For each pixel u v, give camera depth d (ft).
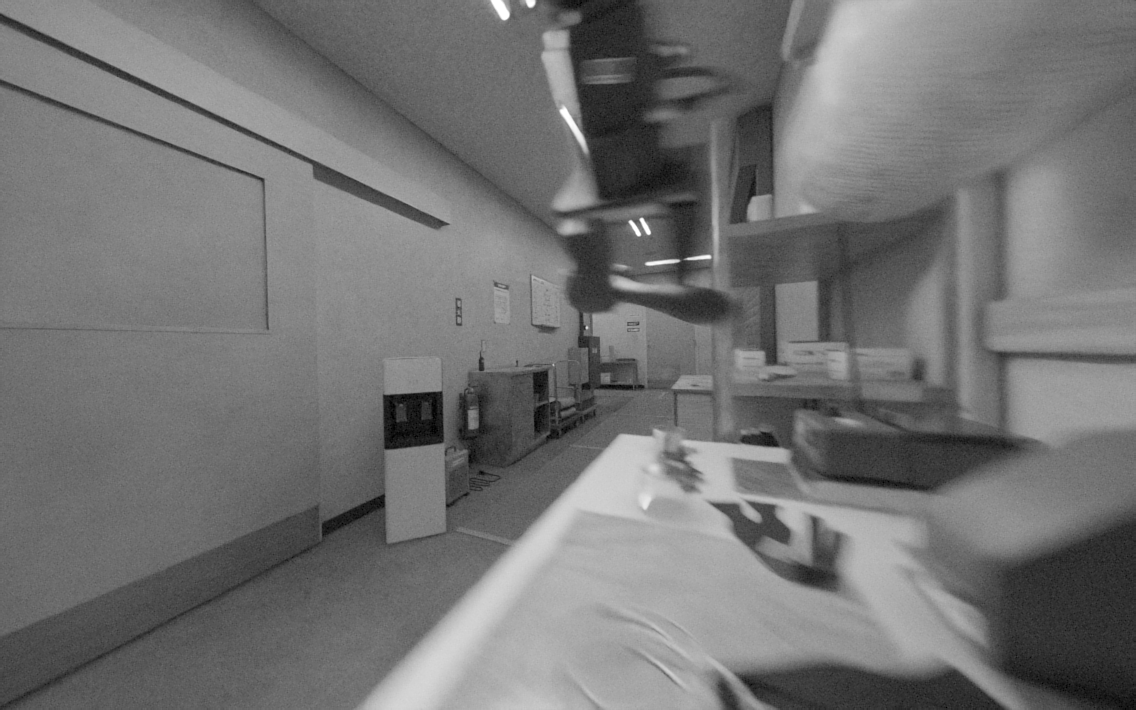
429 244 8.934
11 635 3.384
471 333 10.471
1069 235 1.550
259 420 5.294
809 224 2.448
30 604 3.484
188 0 4.800
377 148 7.554
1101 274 1.428
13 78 3.446
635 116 0.704
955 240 2.133
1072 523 0.701
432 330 8.977
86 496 3.809
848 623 0.893
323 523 6.336
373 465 7.323
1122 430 0.820
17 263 3.483
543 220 15.227
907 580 1.051
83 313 3.847
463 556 5.623
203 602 4.708
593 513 1.510
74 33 3.731
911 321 2.750
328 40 6.205
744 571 1.105
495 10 5.722
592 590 1.034
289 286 5.710
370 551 5.822
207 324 4.804
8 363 3.397
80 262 3.835
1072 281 1.541
